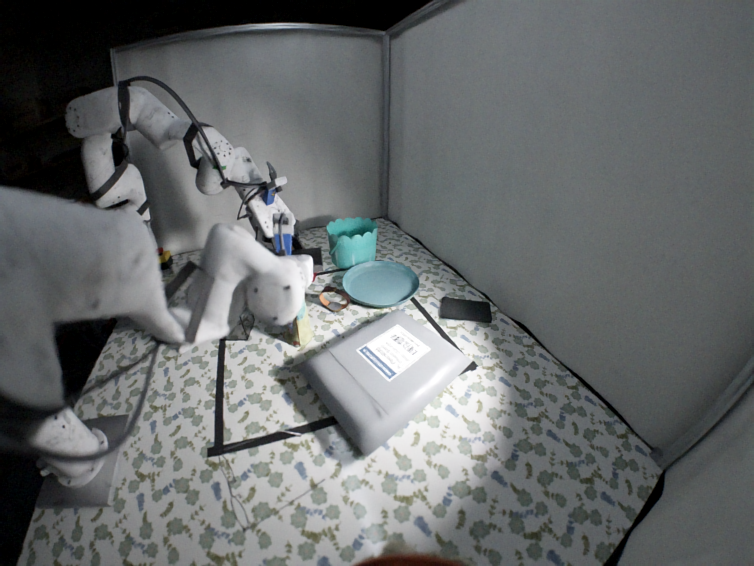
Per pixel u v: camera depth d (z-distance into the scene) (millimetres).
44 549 151
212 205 1044
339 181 1227
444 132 815
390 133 1169
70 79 1310
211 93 842
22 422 61
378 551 270
